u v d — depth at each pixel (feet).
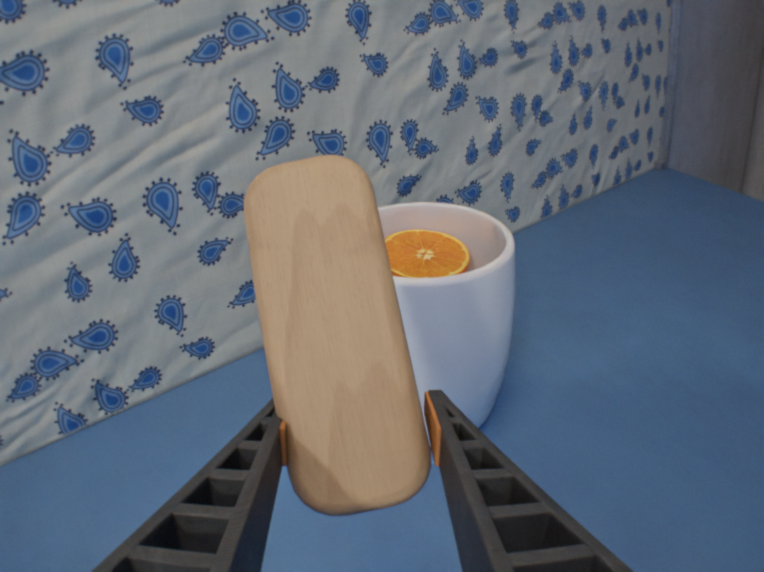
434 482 1.271
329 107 1.594
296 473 0.407
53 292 1.253
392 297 0.443
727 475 1.164
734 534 1.007
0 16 0.914
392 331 0.433
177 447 1.391
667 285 2.003
